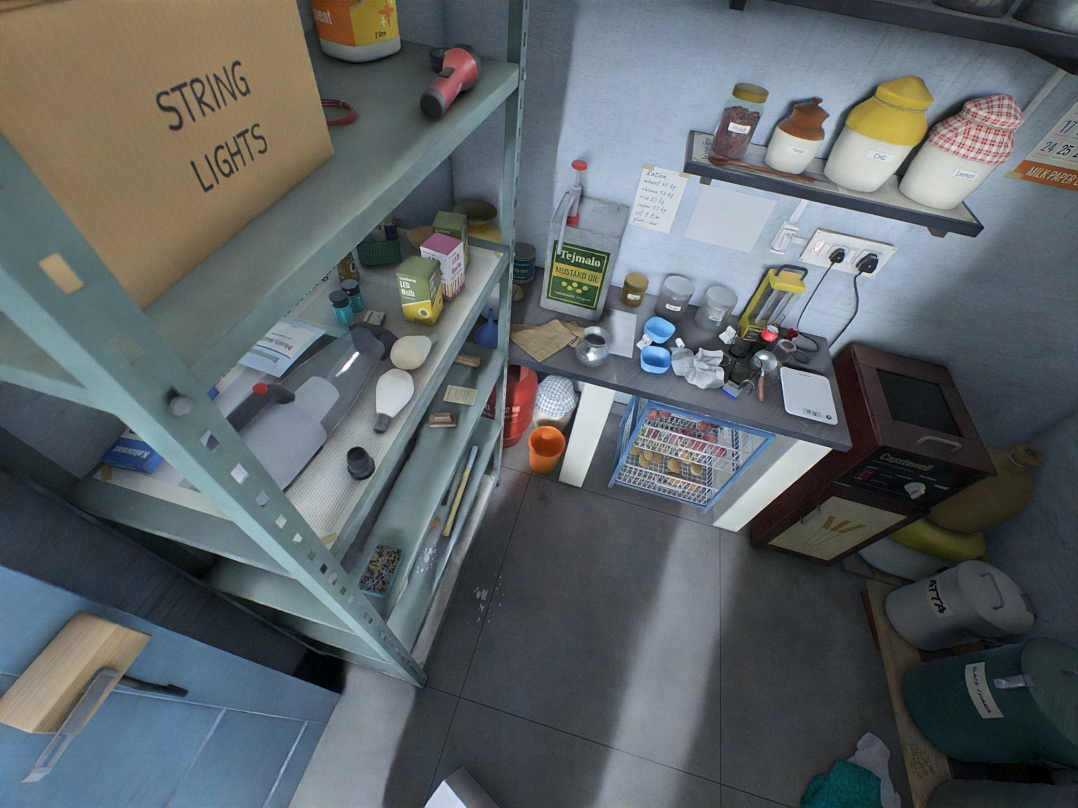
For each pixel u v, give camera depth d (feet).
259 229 1.329
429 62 2.502
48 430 1.904
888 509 5.033
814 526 5.662
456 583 5.480
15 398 1.763
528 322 5.218
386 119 1.940
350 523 2.042
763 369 4.942
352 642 3.900
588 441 5.862
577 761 4.747
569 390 6.843
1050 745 3.899
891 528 5.284
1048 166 3.858
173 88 1.024
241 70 1.195
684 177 4.671
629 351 5.064
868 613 6.038
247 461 1.228
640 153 4.610
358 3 2.197
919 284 4.880
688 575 6.156
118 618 1.913
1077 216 4.071
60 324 0.717
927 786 4.689
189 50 1.044
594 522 6.504
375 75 2.274
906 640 5.594
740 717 5.162
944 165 3.533
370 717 4.793
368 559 3.052
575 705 5.062
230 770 3.148
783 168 3.859
